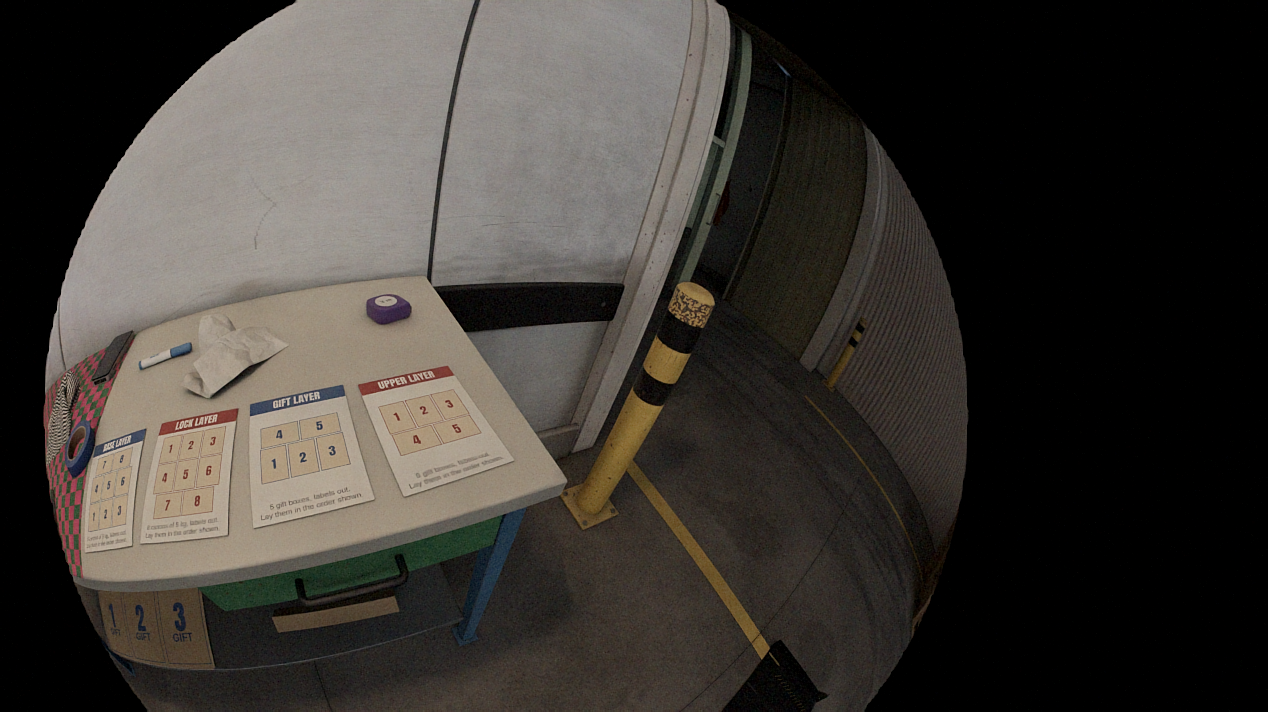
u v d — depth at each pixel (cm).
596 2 42.9
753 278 380.1
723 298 431.1
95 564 19.2
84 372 39.4
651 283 121.8
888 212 174.3
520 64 56.6
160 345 51.4
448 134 65.7
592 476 141.8
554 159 78.8
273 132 46.7
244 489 36.7
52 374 29.4
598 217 96.7
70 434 26.3
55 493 17.2
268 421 44.6
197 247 53.7
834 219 247.0
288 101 43.2
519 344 118.5
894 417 250.1
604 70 62.4
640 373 111.2
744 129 351.7
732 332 347.4
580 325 124.7
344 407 49.2
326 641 79.0
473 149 69.7
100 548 21.4
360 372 55.5
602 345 135.3
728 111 216.5
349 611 85.0
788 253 323.1
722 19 39.6
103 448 31.5
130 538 25.6
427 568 101.9
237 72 28.9
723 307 404.7
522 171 78.3
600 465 136.1
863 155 149.6
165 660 51.5
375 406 50.5
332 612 83.1
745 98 204.3
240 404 45.9
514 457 48.7
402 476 43.0
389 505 40.1
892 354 241.5
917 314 187.1
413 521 39.2
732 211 438.3
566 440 164.5
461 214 80.5
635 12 46.0
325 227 67.8
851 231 231.1
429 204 75.4
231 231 56.5
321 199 63.0
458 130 65.0
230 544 31.4
